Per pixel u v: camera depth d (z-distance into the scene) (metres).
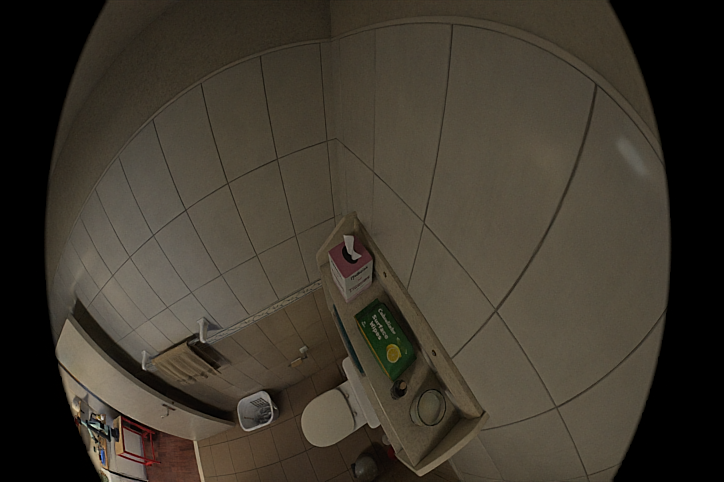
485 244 0.234
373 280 0.685
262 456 1.204
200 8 0.176
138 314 0.411
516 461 0.173
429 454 0.326
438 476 0.579
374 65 0.328
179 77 0.249
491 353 0.255
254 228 0.665
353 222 0.705
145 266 0.391
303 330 1.238
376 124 0.403
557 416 0.103
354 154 0.566
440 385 0.447
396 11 0.220
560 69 0.058
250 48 0.345
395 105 0.322
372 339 0.503
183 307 0.598
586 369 0.069
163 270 0.464
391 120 0.350
